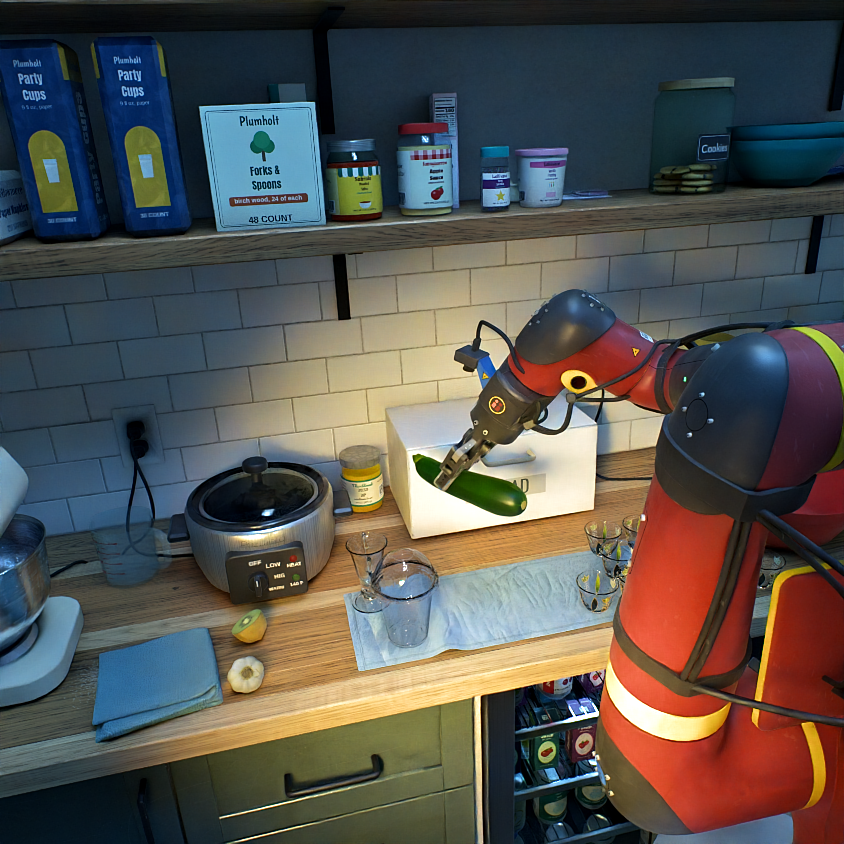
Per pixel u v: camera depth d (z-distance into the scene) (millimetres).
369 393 1482
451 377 1513
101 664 1037
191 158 1259
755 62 1435
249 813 1054
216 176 1059
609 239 1486
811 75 1472
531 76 1344
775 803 660
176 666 1032
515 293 1480
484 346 1505
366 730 1051
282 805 1064
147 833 974
